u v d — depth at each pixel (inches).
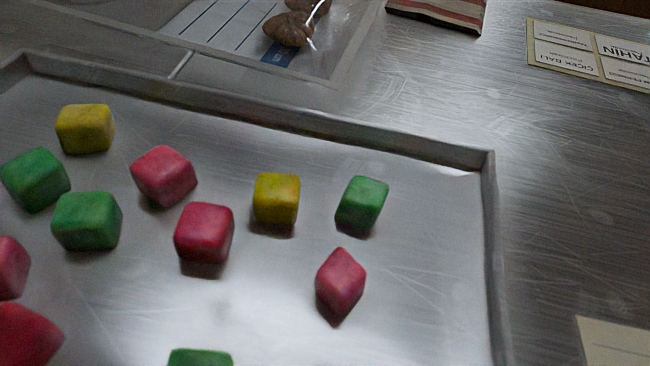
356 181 9.40
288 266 8.74
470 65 15.03
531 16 18.18
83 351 7.22
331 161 10.90
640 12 52.94
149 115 11.32
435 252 9.36
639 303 9.26
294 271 8.68
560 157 12.22
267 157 10.76
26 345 6.42
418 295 8.62
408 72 14.31
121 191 9.56
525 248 9.91
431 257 9.26
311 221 9.56
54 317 7.55
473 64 15.10
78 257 8.37
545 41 16.72
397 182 10.64
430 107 13.14
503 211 10.60
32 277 8.00
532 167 11.81
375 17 16.64
